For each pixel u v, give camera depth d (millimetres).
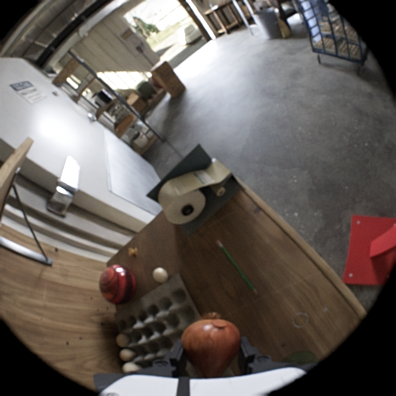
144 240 548
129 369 252
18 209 437
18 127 515
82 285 436
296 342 182
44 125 726
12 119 497
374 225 609
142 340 321
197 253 418
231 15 3739
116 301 385
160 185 439
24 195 470
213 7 3336
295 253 285
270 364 55
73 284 411
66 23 1467
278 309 245
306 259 265
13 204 427
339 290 190
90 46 3036
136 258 528
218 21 3784
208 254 399
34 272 325
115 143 1666
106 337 340
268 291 277
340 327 142
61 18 1256
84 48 2999
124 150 1756
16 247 320
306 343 167
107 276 412
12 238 327
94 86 3670
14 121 505
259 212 378
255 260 328
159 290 397
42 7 657
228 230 402
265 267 307
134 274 497
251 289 295
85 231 643
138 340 346
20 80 720
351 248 669
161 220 550
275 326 227
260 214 374
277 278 281
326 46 1151
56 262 419
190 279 389
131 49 3514
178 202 391
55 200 568
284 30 2043
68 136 898
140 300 407
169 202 386
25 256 333
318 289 219
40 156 560
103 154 1185
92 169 886
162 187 426
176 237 481
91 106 2544
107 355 286
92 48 3089
